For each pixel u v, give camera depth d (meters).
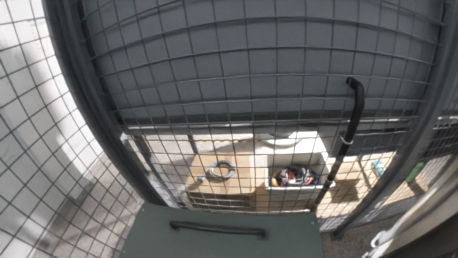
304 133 1.652
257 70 0.306
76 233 0.758
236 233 0.312
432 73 0.202
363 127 0.362
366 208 0.506
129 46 0.290
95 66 0.320
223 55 0.294
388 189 0.419
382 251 0.370
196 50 0.292
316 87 0.311
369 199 0.480
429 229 0.190
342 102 0.322
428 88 0.223
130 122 0.405
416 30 0.186
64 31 0.203
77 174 1.046
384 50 0.236
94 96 0.316
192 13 0.250
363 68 0.269
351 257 0.604
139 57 0.305
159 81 0.337
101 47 0.290
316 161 0.924
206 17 0.253
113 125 0.371
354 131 0.287
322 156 0.875
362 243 0.650
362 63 0.264
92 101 0.319
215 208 0.848
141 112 0.395
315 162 0.930
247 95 0.340
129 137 1.939
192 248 0.316
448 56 0.152
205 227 0.325
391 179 0.387
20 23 0.421
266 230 0.345
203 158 0.965
